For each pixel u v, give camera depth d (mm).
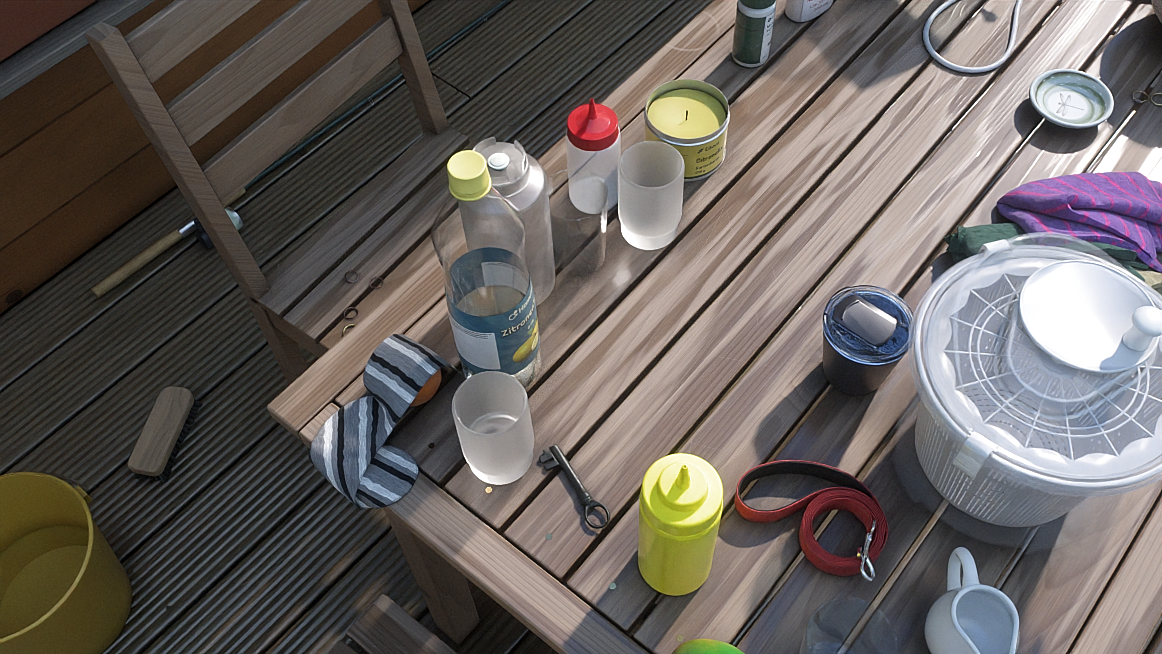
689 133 1229
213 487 1877
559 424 1092
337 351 1149
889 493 1040
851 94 1331
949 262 1187
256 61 1388
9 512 1691
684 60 1373
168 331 2060
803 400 1098
